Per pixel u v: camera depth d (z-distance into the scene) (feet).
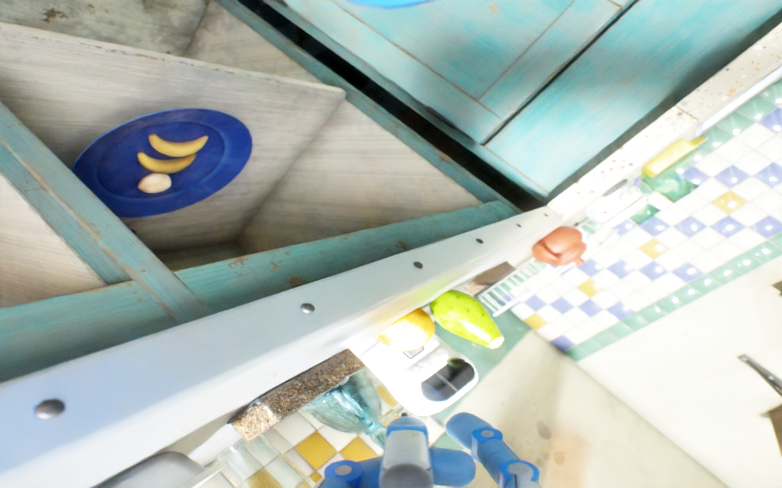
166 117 1.738
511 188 4.074
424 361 1.602
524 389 3.530
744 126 3.228
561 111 2.128
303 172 2.670
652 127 1.859
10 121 0.896
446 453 0.747
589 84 2.045
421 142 2.276
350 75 4.629
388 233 1.327
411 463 0.546
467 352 3.541
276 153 2.484
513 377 3.584
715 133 3.317
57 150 1.627
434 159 2.266
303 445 2.211
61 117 1.525
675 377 3.883
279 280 0.928
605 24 1.924
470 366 1.631
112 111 1.625
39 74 1.360
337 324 0.774
